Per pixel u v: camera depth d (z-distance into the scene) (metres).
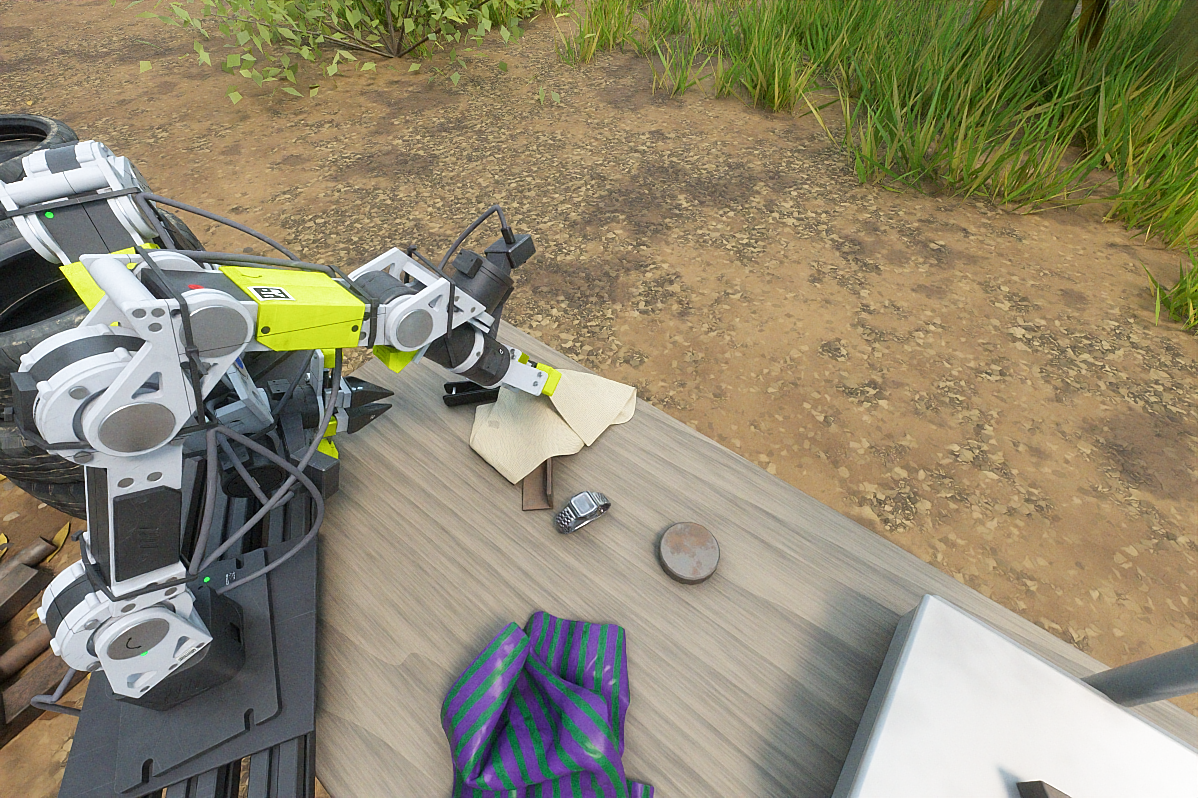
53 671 1.138
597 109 3.228
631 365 1.792
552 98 3.350
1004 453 1.542
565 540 0.634
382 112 3.228
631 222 2.385
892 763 0.402
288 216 2.446
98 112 3.253
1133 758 0.404
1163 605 1.256
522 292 2.060
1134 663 0.430
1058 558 1.333
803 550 0.623
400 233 2.344
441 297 0.460
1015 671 0.443
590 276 2.123
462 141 2.952
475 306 0.497
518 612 0.579
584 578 0.603
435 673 0.540
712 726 0.507
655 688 0.529
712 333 1.893
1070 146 2.822
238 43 2.992
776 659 0.546
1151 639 1.207
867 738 0.454
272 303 0.355
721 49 3.934
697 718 0.512
